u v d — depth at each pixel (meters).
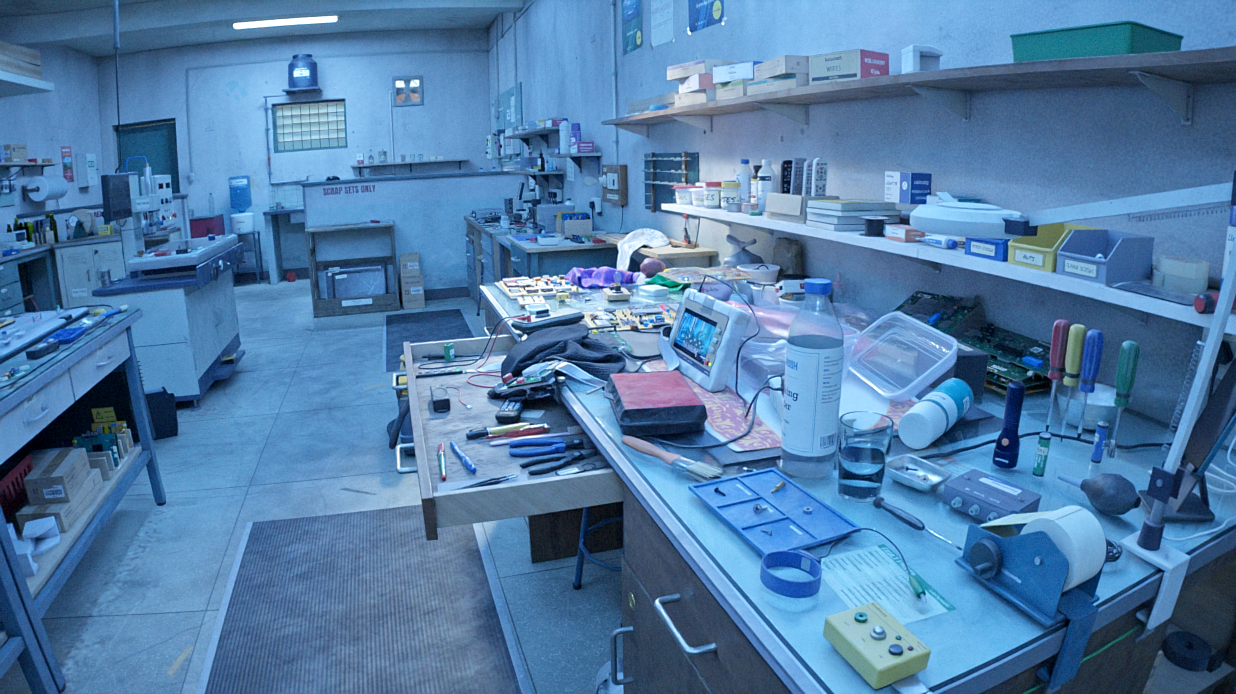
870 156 1.854
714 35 2.655
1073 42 0.980
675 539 0.839
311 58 7.438
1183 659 0.892
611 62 3.887
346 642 1.758
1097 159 1.153
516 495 1.056
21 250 4.645
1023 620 0.616
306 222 5.975
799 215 1.851
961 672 0.557
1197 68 0.785
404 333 5.213
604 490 1.100
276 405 3.654
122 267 5.206
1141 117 1.038
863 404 1.221
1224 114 0.881
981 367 1.222
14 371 1.530
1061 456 0.985
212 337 3.908
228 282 4.424
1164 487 0.647
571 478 1.078
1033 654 0.570
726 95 2.233
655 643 0.974
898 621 0.594
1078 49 0.973
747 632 0.664
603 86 4.070
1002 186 1.411
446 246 6.416
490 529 2.400
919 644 0.557
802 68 1.820
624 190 3.823
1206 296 0.754
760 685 0.661
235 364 4.077
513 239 3.933
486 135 8.509
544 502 1.073
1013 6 1.283
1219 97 0.884
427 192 6.251
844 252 2.025
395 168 8.267
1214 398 0.737
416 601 1.967
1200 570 0.723
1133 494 0.736
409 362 1.698
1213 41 0.877
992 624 0.618
